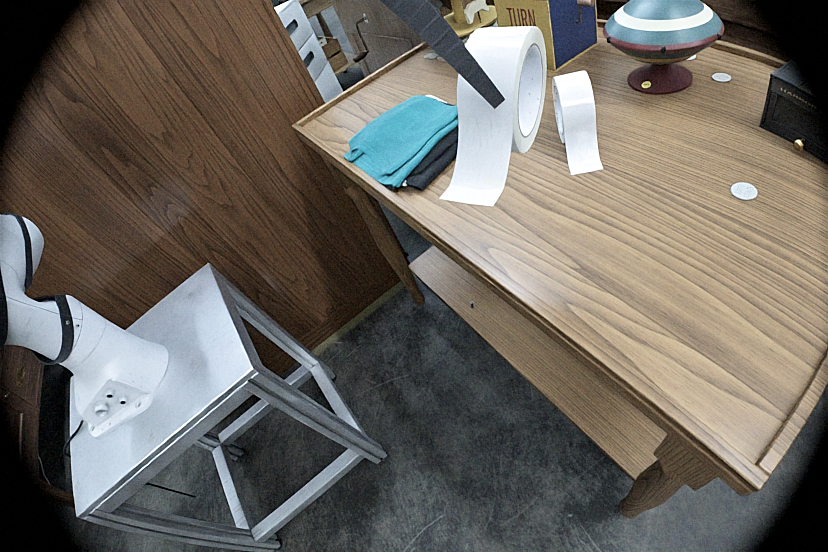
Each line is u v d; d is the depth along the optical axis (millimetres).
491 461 1012
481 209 513
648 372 319
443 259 1247
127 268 922
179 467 1318
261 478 1194
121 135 768
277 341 1091
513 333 1003
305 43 1644
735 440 263
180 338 756
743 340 305
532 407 1064
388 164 633
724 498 771
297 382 1229
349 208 1211
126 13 652
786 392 267
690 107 503
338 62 2740
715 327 320
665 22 451
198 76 797
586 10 631
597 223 435
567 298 390
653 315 348
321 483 984
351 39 1396
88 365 597
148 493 1288
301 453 1206
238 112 887
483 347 1228
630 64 616
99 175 781
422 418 1150
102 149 759
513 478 968
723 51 561
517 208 492
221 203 980
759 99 469
